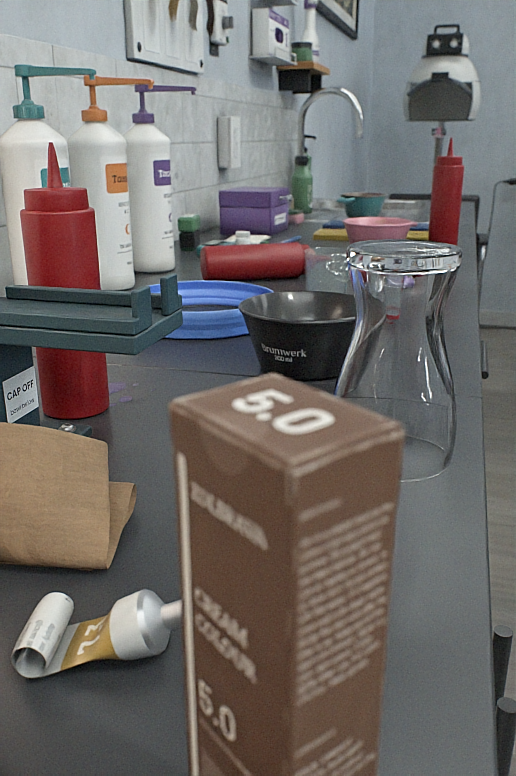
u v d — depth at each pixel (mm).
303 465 132
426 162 4266
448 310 907
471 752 257
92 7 1129
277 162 2275
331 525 141
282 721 153
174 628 322
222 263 1061
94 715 274
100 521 365
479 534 397
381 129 4276
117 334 395
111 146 957
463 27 3978
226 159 1725
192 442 158
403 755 255
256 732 163
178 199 1519
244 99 1890
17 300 479
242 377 658
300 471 131
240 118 1873
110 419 561
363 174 4230
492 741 262
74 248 518
